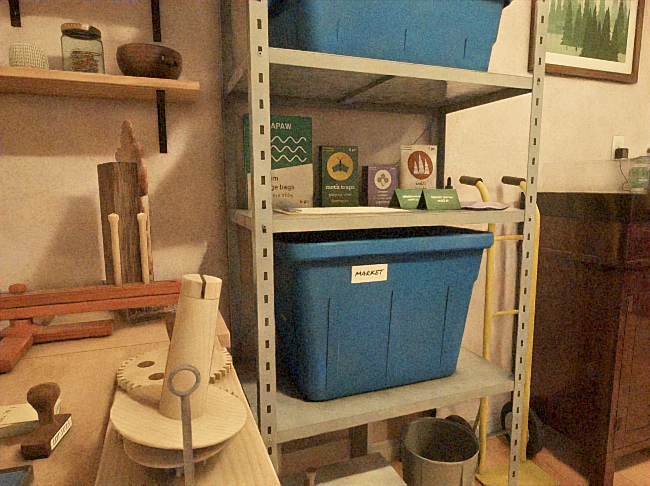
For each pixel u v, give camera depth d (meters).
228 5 1.207
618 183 1.897
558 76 1.694
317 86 1.167
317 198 1.397
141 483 0.386
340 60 0.897
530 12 1.605
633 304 1.369
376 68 0.929
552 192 1.547
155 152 1.205
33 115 1.091
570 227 1.489
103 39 1.124
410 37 0.999
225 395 0.449
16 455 0.460
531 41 1.608
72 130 1.126
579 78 1.735
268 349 0.920
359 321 1.062
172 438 0.355
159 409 0.394
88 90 1.039
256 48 0.830
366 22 0.953
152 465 0.358
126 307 0.826
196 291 0.379
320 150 1.317
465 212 1.065
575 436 1.525
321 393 1.071
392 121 1.458
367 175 1.359
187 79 1.210
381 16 0.960
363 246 0.988
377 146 1.450
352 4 0.931
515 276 1.750
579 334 1.488
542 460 1.630
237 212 1.095
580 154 1.792
